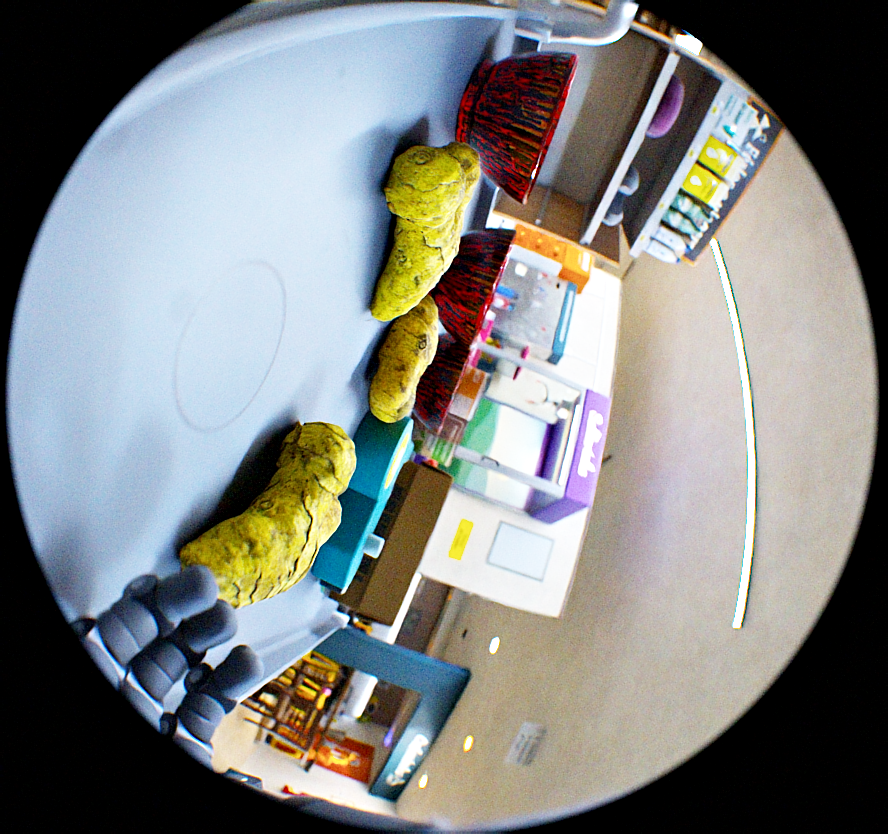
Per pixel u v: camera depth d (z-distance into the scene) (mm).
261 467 157
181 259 69
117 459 67
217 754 2245
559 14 796
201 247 74
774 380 1764
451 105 185
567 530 2777
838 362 1190
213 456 114
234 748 2833
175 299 73
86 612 56
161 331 72
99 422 59
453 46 138
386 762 4392
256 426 140
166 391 81
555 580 2578
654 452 3138
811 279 1486
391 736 6183
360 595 509
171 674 58
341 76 85
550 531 2758
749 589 1350
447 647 7304
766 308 1985
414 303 221
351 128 109
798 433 1426
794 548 1166
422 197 151
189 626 70
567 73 155
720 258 2748
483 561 2591
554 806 1470
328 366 196
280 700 2882
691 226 1131
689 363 3010
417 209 156
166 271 66
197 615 72
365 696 7106
